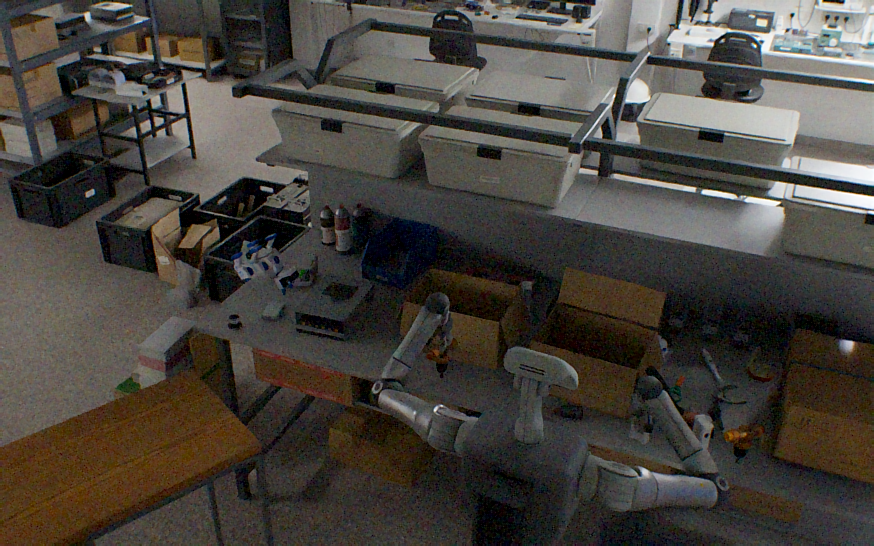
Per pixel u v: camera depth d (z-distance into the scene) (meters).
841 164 2.830
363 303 3.261
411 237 3.710
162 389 2.913
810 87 7.241
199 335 3.991
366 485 3.893
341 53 8.955
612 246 3.345
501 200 3.054
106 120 6.958
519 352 2.025
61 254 5.730
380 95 3.407
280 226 5.481
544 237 3.452
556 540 2.118
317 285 3.313
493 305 3.193
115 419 2.778
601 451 3.331
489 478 2.050
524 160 2.913
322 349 3.110
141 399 2.866
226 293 5.164
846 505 2.461
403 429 3.925
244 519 3.712
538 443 2.102
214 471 2.606
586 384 2.753
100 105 6.863
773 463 2.609
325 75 3.653
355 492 3.855
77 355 4.744
